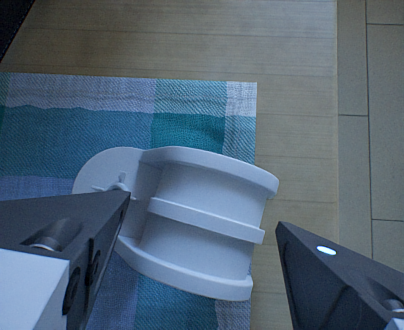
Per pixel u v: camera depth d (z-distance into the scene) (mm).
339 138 951
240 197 104
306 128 143
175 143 144
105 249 87
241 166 102
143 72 151
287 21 153
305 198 138
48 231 70
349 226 906
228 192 103
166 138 144
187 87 148
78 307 71
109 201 99
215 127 144
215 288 97
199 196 103
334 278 77
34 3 160
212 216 99
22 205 79
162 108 147
